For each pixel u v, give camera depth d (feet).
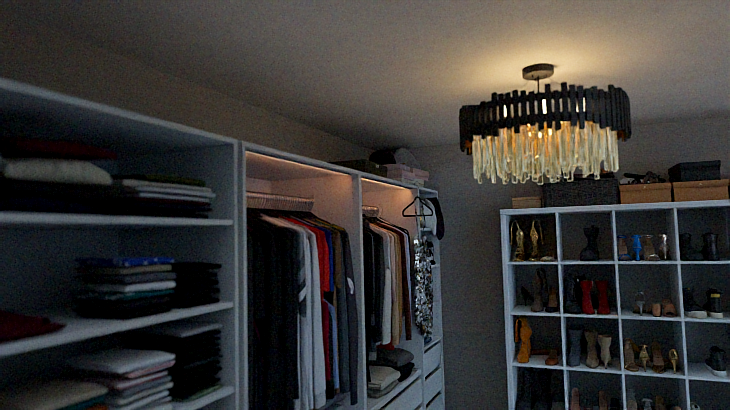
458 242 13.566
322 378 7.350
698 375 10.212
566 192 11.341
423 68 7.513
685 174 10.453
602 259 11.761
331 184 9.088
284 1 5.282
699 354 11.242
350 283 8.340
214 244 5.828
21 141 3.759
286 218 7.858
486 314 13.165
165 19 5.637
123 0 5.171
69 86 6.018
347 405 8.725
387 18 5.758
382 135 12.414
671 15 5.873
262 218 7.290
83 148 4.172
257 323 6.529
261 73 7.552
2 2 5.147
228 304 5.594
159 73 7.307
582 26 6.123
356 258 8.808
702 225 11.351
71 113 4.281
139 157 6.385
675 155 11.638
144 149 6.021
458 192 13.640
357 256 8.803
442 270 13.701
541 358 11.916
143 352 4.997
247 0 5.239
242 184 5.908
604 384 11.970
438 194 13.862
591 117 6.397
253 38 6.232
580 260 11.417
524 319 11.985
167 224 4.993
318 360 7.292
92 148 4.258
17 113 4.236
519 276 12.884
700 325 11.264
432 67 7.478
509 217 12.371
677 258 10.351
